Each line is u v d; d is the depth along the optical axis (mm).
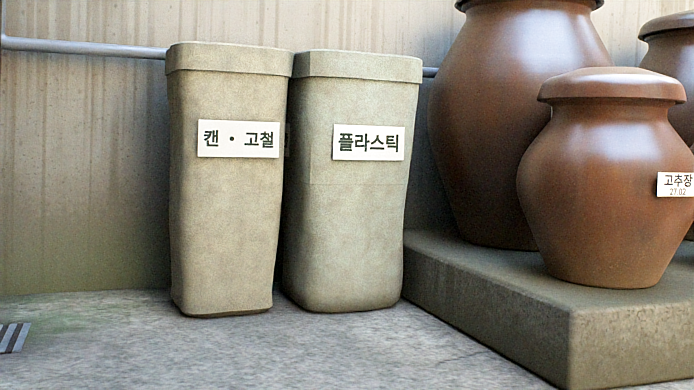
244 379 913
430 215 1646
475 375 956
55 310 1222
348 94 1222
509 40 1283
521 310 993
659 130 989
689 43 1530
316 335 1122
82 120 1357
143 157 1402
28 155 1324
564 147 1003
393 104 1269
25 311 1210
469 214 1362
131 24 1384
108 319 1176
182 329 1131
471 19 1388
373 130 1249
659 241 972
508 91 1245
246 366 963
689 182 949
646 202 942
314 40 1525
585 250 994
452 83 1331
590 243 985
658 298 958
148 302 1299
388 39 1590
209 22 1440
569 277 1036
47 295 1328
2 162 1309
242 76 1186
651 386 935
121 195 1389
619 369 915
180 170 1196
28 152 1324
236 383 897
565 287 1011
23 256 1328
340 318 1230
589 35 1307
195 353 1012
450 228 1627
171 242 1281
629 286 1002
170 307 1268
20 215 1323
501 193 1291
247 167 1203
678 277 1115
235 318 1208
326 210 1233
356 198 1256
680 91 998
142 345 1041
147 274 1413
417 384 915
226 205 1188
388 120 1262
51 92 1335
